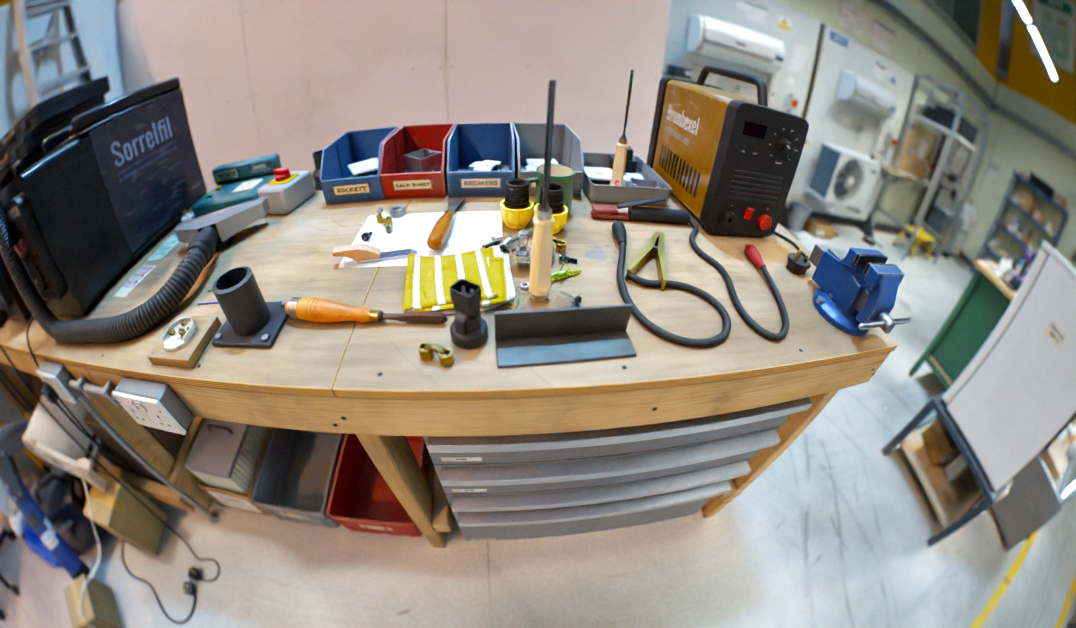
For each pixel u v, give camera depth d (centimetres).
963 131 195.4
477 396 42.7
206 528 87.6
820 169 275.0
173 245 65.8
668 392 46.7
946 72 209.4
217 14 119.0
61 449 47.3
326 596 82.4
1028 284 53.1
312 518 95.4
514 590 93.2
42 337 34.5
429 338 48.1
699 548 103.1
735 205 71.1
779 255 72.1
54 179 29.0
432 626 81.3
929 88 228.2
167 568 68.3
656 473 76.6
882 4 174.9
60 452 46.4
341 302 52.8
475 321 45.7
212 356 41.4
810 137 272.9
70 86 72.9
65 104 36.2
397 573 93.6
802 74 235.0
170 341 39.2
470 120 188.1
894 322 43.8
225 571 77.7
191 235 59.5
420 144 96.7
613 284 59.6
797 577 88.1
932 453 103.2
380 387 41.1
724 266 66.4
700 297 58.1
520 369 44.8
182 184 74.6
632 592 92.6
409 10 146.0
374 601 84.7
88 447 59.3
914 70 218.9
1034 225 186.8
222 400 41.3
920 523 89.2
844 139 272.6
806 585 84.7
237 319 42.2
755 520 109.0
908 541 84.9
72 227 36.5
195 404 41.9
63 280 35.3
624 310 47.9
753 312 55.6
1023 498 53.9
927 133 263.3
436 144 97.2
